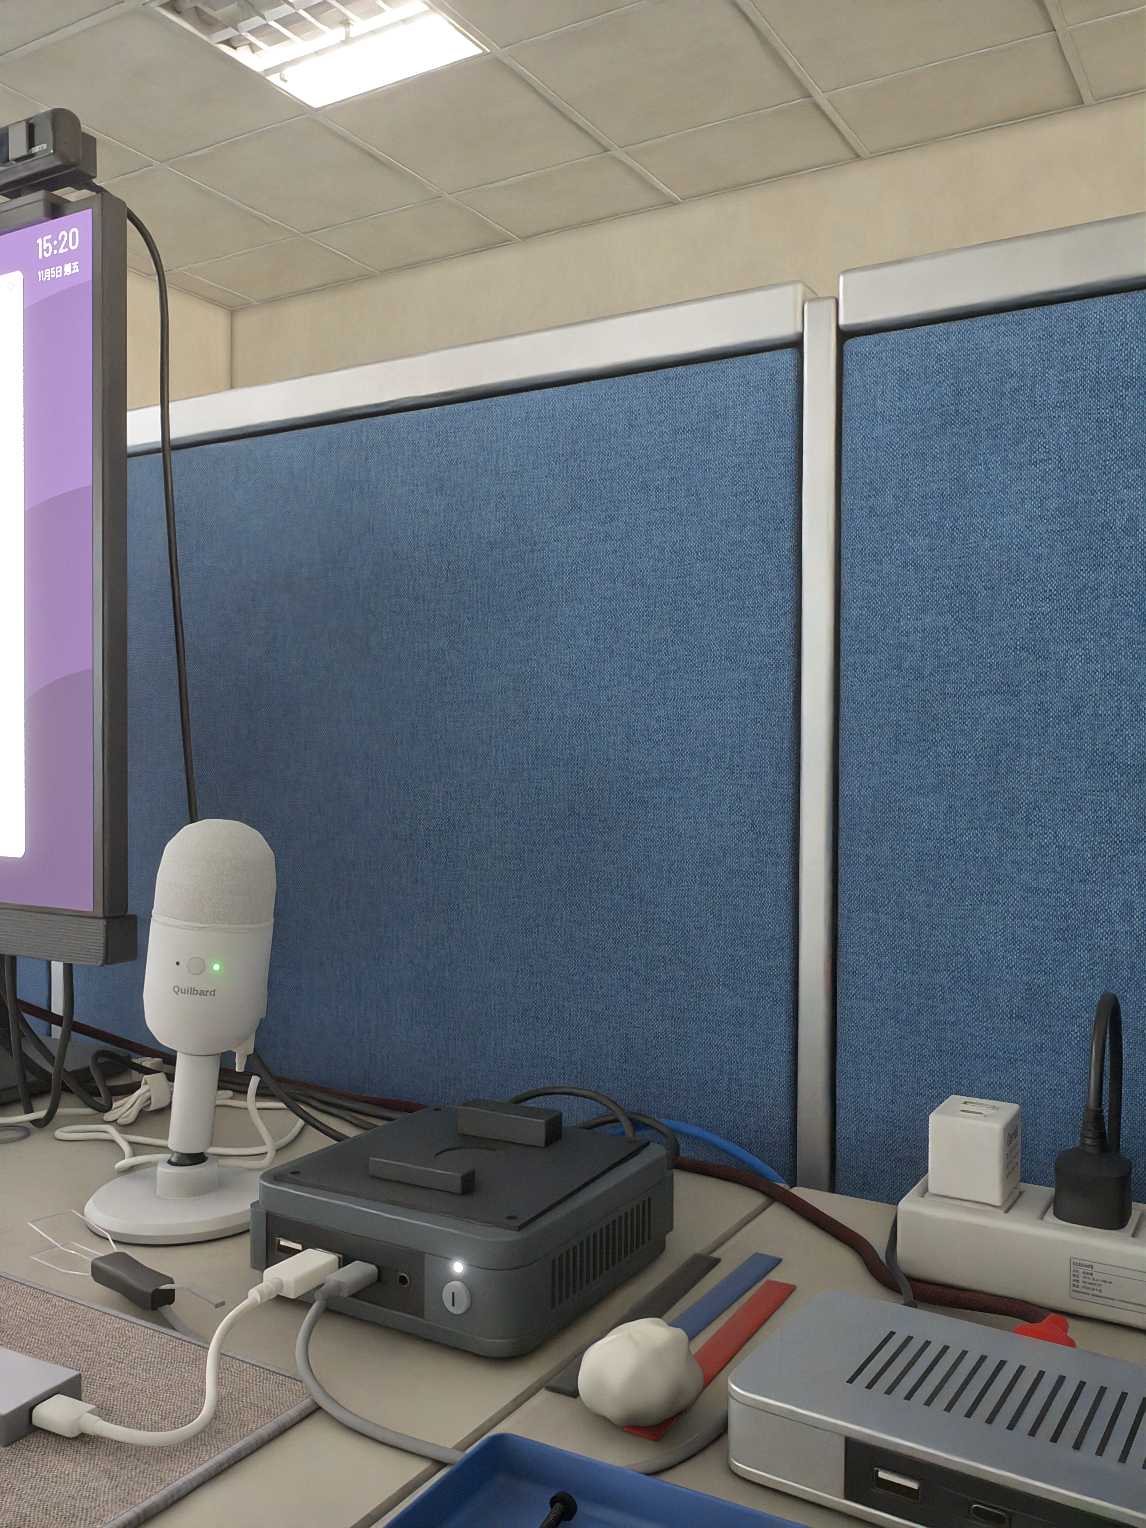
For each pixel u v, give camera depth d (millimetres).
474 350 759
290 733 842
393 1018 800
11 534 640
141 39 3066
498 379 750
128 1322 472
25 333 632
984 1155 513
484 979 763
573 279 4172
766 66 3174
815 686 652
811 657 653
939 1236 509
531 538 742
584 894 727
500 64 3171
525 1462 370
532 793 744
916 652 627
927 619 624
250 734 860
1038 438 596
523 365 741
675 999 698
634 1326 411
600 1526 352
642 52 3112
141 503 913
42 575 628
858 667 642
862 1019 643
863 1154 644
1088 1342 467
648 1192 524
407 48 3241
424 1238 457
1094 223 581
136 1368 438
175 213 4070
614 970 717
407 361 785
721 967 683
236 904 571
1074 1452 343
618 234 4083
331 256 4423
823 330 647
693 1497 344
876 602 637
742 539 674
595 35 3039
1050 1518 328
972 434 612
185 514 890
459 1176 480
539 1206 469
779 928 666
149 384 4641
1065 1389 377
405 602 791
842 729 648
